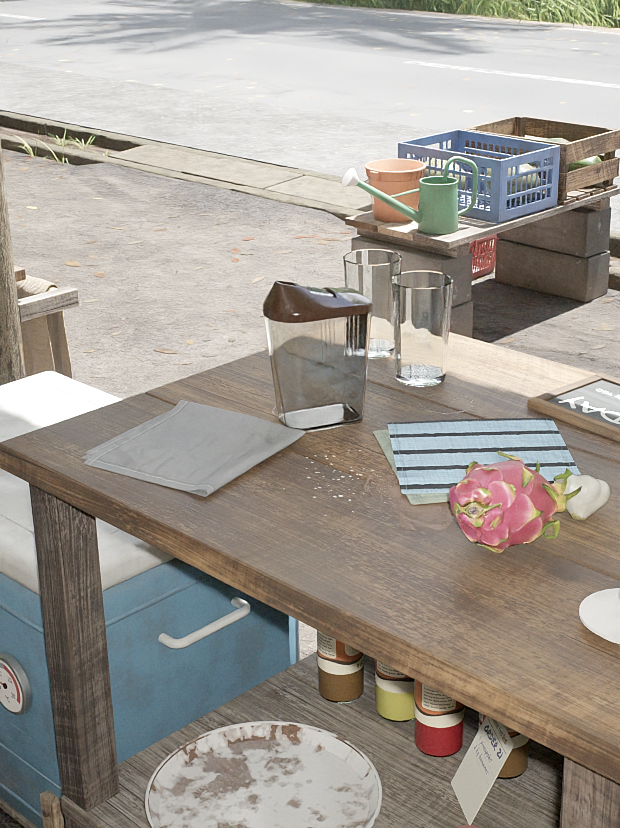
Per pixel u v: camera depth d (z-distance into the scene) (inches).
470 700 38.52
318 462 51.59
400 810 59.09
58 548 54.43
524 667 38.44
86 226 225.28
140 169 256.44
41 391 80.83
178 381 59.78
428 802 59.55
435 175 168.32
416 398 57.45
